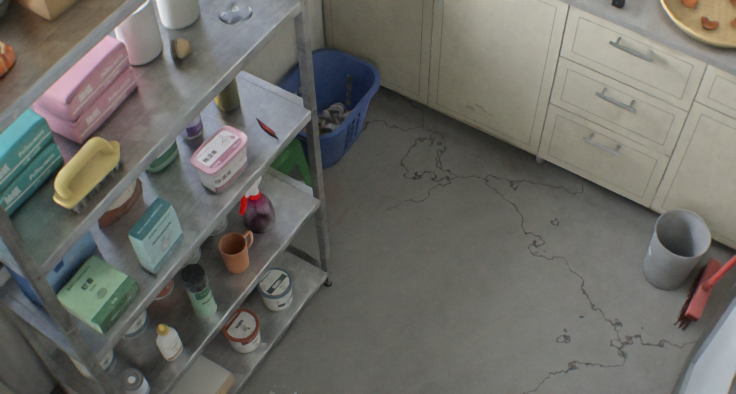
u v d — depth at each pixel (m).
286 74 3.104
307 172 2.951
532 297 2.823
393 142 3.215
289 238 2.370
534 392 2.620
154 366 2.127
